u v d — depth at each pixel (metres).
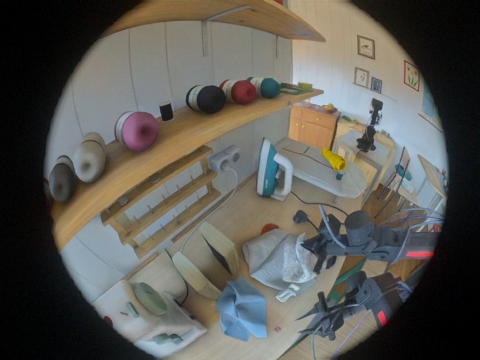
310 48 1.474
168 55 0.283
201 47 0.337
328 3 0.789
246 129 0.667
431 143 0.851
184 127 0.264
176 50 0.290
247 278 0.436
